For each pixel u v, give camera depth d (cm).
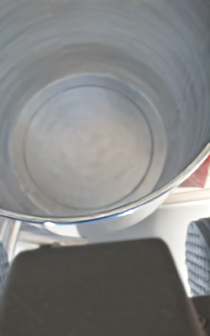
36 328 5.5
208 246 12.6
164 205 76.9
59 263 7.0
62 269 6.9
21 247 228.8
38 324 5.6
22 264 7.1
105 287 6.3
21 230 161.5
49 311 5.9
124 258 7.0
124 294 6.1
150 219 81.1
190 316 5.6
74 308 5.9
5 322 5.7
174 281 6.3
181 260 70.3
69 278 6.6
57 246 7.7
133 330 5.4
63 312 5.8
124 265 6.8
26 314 5.8
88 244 7.6
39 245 221.5
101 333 5.3
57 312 5.8
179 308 5.7
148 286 6.2
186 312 5.6
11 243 56.7
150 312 5.7
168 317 5.5
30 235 175.2
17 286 6.5
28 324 5.6
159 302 5.9
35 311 5.9
